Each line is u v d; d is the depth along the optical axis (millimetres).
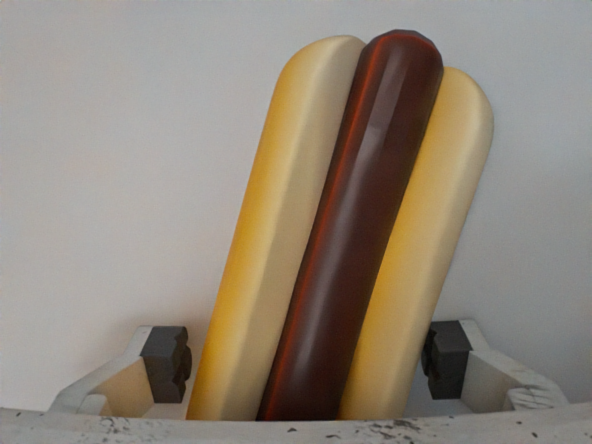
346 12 156
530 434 81
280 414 121
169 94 157
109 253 160
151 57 157
